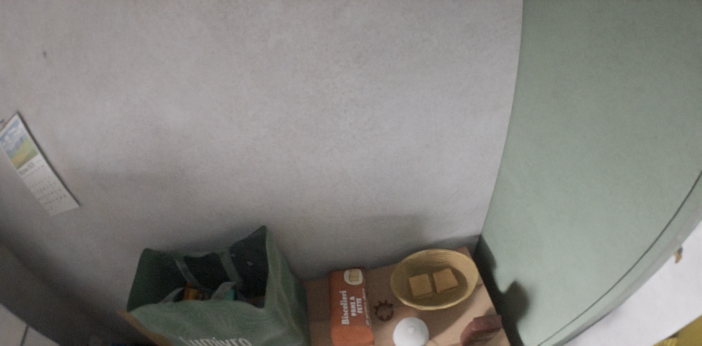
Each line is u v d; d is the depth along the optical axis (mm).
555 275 436
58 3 245
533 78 414
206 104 444
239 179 557
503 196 627
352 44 410
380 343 655
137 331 1218
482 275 831
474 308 669
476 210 728
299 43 401
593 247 325
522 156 512
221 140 496
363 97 476
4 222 544
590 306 326
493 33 409
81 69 345
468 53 435
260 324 501
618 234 267
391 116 508
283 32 386
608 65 236
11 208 508
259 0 348
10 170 424
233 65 410
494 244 716
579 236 361
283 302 594
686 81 115
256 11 358
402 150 563
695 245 282
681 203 148
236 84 432
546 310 466
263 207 621
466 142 561
